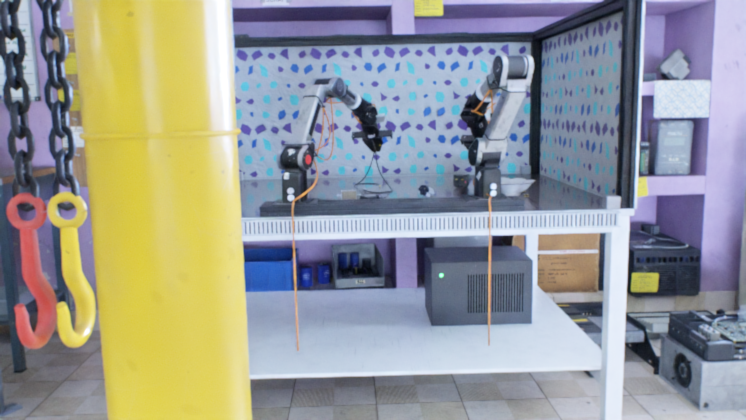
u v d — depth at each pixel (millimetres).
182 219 581
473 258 2440
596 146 2191
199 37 573
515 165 2931
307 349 2222
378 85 2867
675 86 3103
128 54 552
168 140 568
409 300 2759
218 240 607
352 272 3441
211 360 613
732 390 2221
